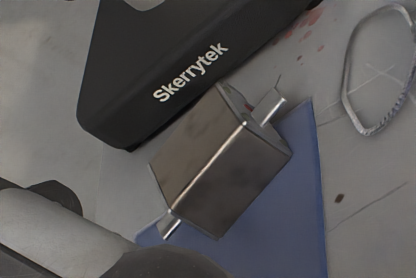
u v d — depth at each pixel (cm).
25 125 87.1
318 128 38.6
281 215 37.4
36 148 89.6
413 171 33.1
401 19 38.0
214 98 39.8
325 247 34.5
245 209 39.3
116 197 49.1
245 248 38.2
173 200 38.1
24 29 78.4
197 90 46.0
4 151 89.6
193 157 38.6
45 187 30.4
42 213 20.2
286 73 42.6
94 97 48.6
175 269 18.7
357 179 35.2
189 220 38.7
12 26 78.0
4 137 88.1
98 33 53.1
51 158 90.8
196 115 40.2
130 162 49.8
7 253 19.6
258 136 37.7
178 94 46.1
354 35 39.7
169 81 45.4
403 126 34.7
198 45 43.8
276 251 36.5
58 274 19.1
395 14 38.5
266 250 37.1
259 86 43.7
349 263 33.2
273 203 38.2
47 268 19.3
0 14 76.9
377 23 39.2
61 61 81.5
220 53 44.2
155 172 40.4
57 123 87.2
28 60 81.1
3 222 20.0
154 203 45.7
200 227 39.1
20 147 89.3
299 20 44.1
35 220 20.0
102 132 48.0
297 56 42.6
